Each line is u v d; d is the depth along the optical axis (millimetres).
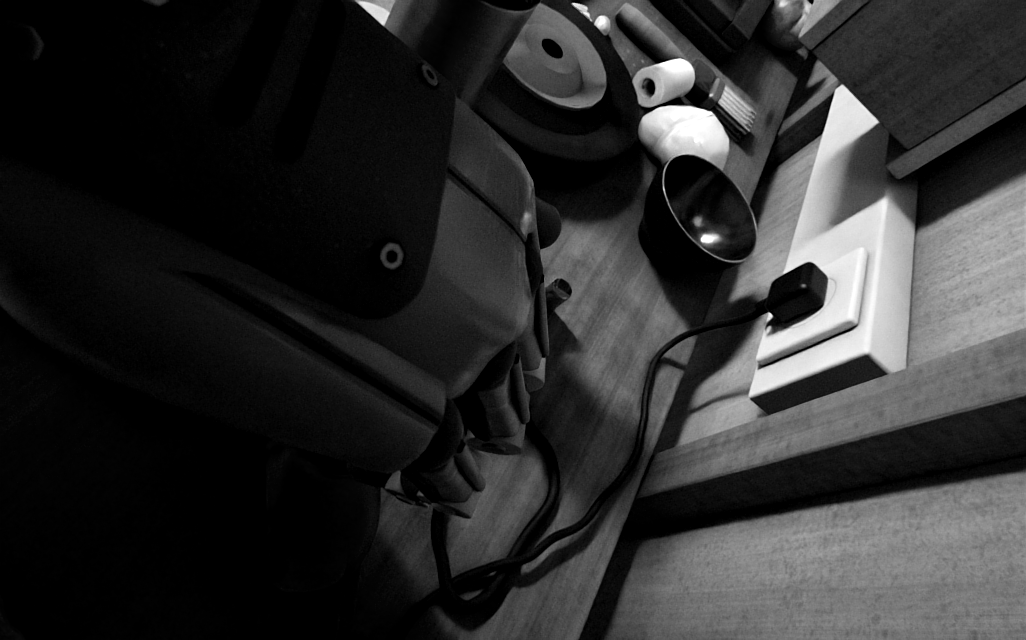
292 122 51
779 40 950
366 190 57
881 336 395
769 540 390
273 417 56
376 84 61
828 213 559
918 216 510
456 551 387
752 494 411
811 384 416
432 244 63
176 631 299
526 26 568
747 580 381
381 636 345
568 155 539
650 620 428
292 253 53
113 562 298
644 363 542
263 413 56
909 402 321
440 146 68
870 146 586
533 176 550
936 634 268
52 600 281
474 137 76
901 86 448
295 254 53
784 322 459
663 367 552
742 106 793
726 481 414
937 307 414
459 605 361
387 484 101
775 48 993
